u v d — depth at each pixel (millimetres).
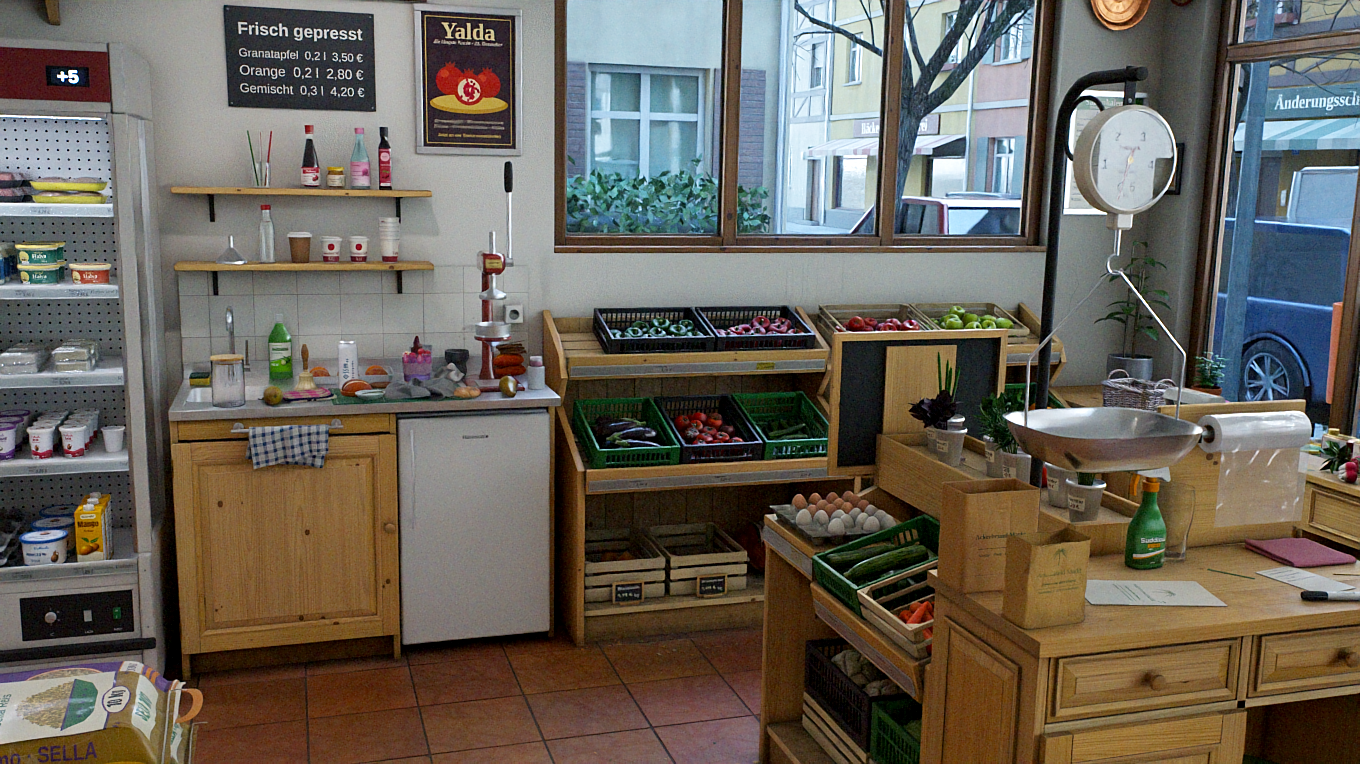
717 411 5065
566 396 4861
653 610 4488
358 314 4574
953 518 2402
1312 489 3983
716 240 5031
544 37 4613
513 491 4284
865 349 3451
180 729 2715
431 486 4194
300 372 4542
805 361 4779
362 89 4445
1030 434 2267
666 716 3845
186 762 2630
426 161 4562
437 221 4611
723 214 5019
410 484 4172
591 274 4822
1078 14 5264
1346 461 4177
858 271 5163
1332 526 3922
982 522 2375
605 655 4321
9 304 4115
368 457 4085
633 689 4039
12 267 3986
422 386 4198
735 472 4441
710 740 3690
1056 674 2211
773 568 3452
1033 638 2174
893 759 2988
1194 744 2310
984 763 2369
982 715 2370
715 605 4560
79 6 4142
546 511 4332
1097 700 2249
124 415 4280
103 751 2141
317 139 4435
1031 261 5403
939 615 2531
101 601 3760
